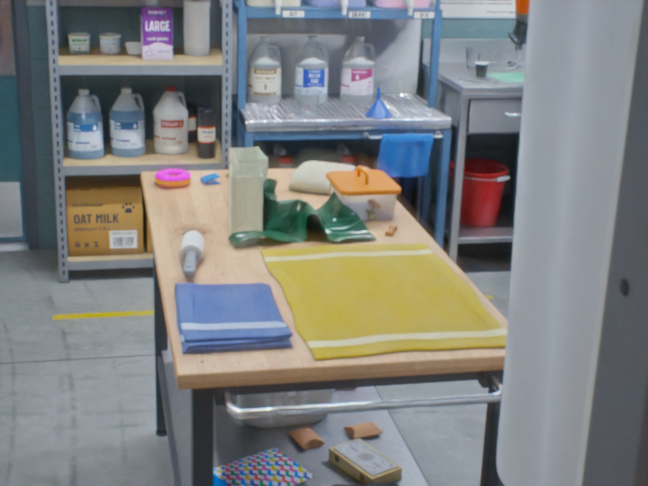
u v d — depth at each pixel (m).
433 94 4.904
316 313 2.271
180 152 4.813
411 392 3.859
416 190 5.397
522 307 1.487
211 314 2.207
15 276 4.792
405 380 2.129
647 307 0.788
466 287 2.442
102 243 4.770
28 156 4.984
